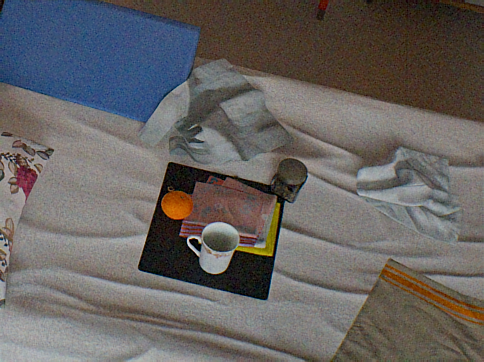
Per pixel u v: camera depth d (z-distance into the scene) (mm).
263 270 2019
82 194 2158
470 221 2143
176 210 2087
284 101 2416
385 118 2385
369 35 3745
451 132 2355
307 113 2395
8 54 2408
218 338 1876
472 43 3751
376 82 3533
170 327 1891
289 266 2033
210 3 3832
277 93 2430
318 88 2443
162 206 2110
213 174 2226
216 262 1969
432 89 3522
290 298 1967
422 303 1963
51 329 1850
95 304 1924
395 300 1968
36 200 2135
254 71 2484
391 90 3504
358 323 1920
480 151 2309
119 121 2343
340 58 3626
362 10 3867
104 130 2317
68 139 2286
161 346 1833
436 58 3663
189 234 2077
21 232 2063
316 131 2355
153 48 2383
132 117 2327
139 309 1923
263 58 3598
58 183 2178
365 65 3604
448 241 2099
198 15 3769
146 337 1851
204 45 3633
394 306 1956
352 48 3677
